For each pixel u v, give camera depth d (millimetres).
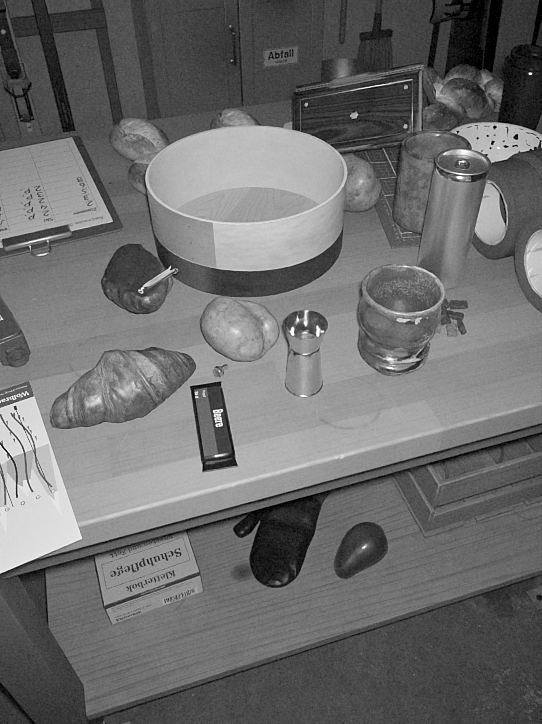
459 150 707
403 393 659
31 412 648
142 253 771
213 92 2262
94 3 2281
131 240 869
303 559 1087
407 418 635
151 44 2083
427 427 626
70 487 583
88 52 2423
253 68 2240
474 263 817
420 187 808
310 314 629
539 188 743
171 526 706
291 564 1072
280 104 1181
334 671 1188
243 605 1084
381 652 1211
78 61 2434
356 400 653
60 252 852
